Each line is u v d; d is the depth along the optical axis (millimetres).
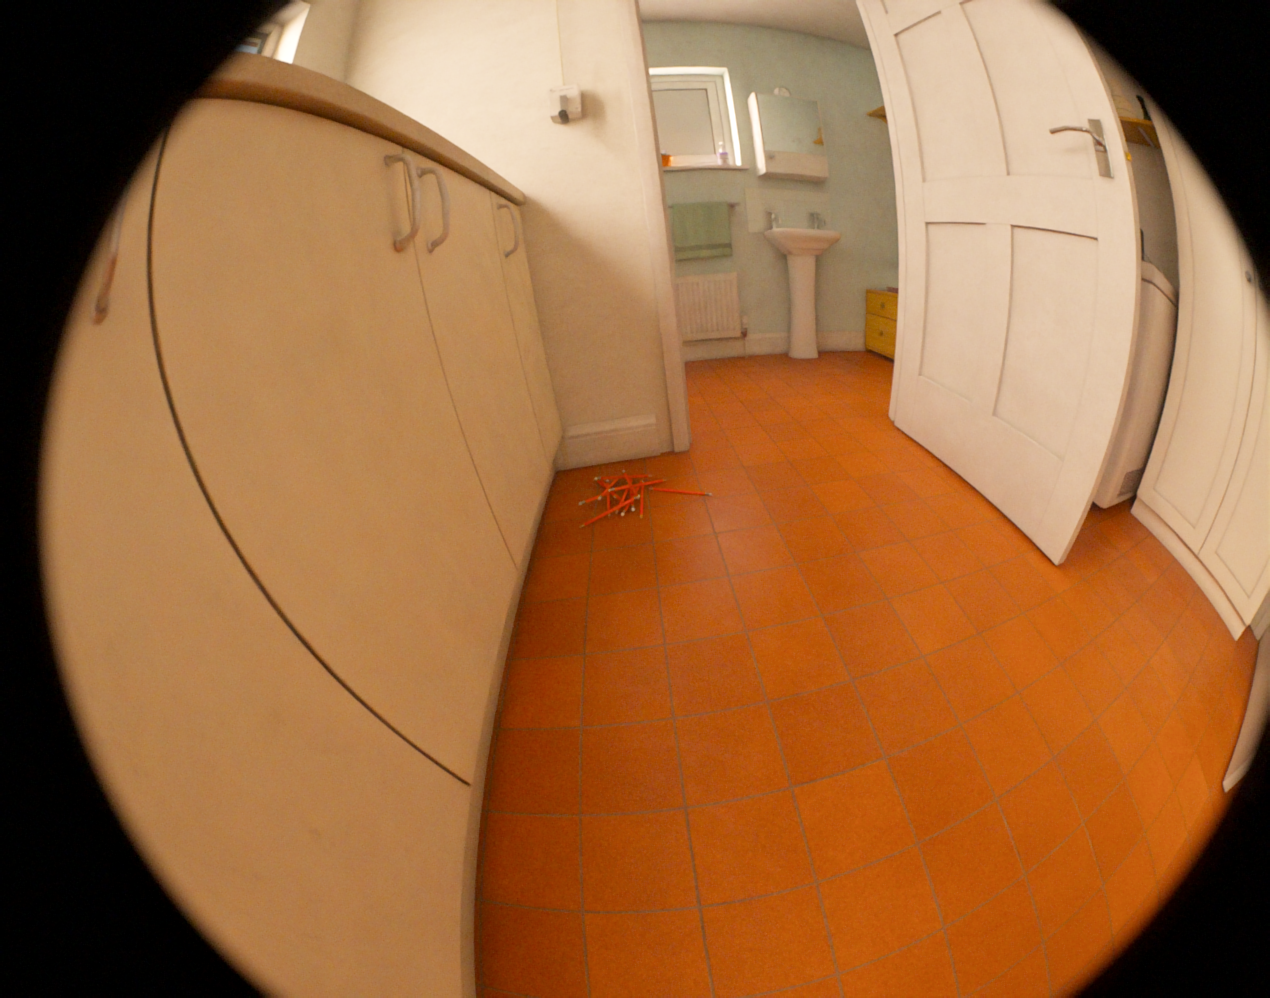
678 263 2069
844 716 516
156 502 74
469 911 277
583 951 256
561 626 740
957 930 181
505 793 456
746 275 2139
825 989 175
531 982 203
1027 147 332
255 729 118
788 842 372
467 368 550
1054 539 645
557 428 1156
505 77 562
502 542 632
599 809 439
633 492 1132
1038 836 236
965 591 665
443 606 411
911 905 245
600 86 637
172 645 72
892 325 2031
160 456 77
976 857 263
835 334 2374
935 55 347
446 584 428
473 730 403
